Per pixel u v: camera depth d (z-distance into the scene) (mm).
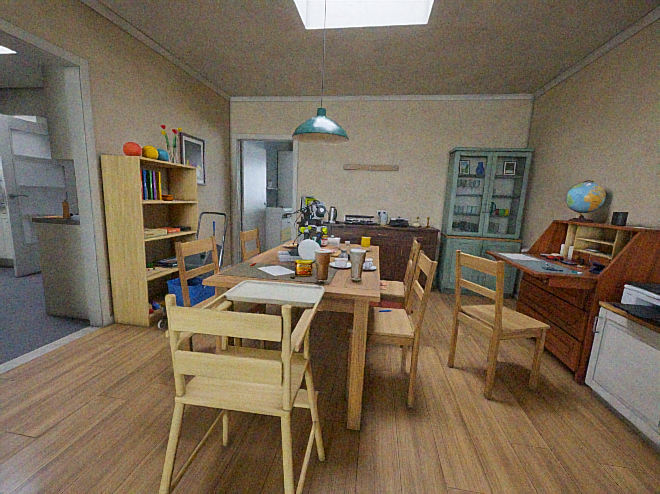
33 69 3673
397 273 3971
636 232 1947
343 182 4337
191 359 847
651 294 1585
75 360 2059
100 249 2488
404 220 3944
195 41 2821
